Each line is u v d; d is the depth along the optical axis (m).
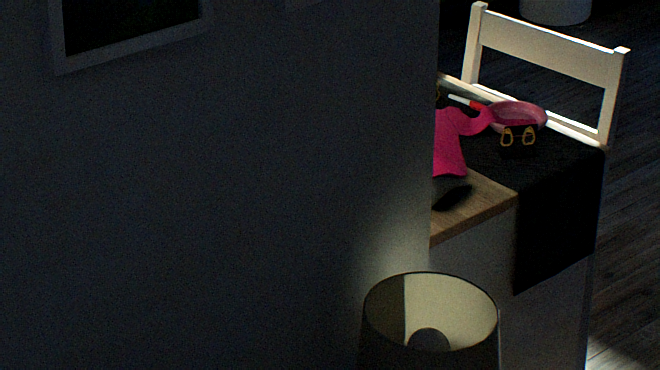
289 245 1.627
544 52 2.556
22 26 1.265
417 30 1.613
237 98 1.475
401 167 1.699
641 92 4.020
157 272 1.507
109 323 1.493
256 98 1.493
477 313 1.682
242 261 1.586
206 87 1.440
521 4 4.620
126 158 1.411
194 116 1.446
